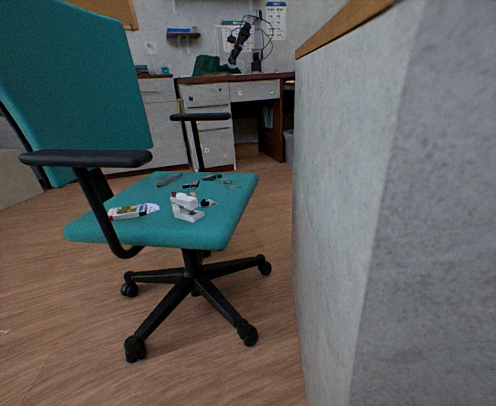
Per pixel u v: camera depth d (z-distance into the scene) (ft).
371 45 0.597
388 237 0.603
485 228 0.582
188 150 8.384
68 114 2.146
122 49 2.607
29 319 3.122
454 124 0.489
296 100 2.181
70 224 2.118
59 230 4.914
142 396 2.269
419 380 0.824
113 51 2.540
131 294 3.220
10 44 1.825
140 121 2.896
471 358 0.763
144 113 2.919
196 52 7.795
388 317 0.717
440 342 0.747
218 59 7.012
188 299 3.190
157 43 7.409
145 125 2.956
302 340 2.271
